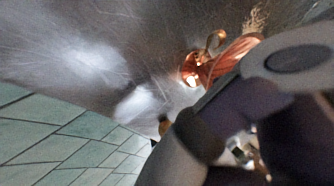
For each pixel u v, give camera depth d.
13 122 0.818
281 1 0.216
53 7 0.098
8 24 0.096
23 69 0.108
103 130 1.122
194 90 0.229
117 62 0.131
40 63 0.109
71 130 0.982
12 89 0.741
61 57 0.111
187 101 0.236
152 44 0.140
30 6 0.095
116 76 0.139
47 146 0.971
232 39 0.207
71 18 0.103
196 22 0.156
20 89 0.749
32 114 0.828
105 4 0.107
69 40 0.108
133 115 0.182
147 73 0.157
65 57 0.112
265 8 0.207
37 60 0.107
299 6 0.245
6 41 0.099
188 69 0.187
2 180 0.974
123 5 0.112
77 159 1.153
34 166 1.012
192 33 0.161
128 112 0.175
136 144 1.478
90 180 1.377
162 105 0.204
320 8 0.190
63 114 0.894
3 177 0.966
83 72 0.122
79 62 0.117
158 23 0.132
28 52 0.104
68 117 0.919
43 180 1.107
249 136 0.670
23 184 1.051
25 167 0.989
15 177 0.998
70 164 1.146
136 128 0.201
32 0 0.095
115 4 0.109
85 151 1.149
